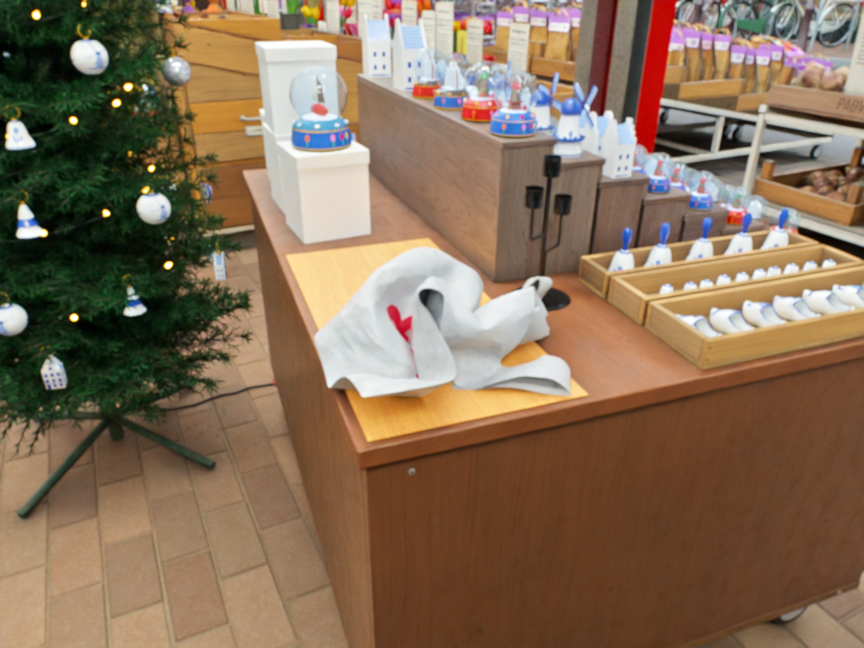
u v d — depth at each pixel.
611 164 1.018
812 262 1.012
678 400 0.797
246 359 2.138
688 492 0.886
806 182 3.294
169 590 1.327
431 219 1.240
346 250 1.133
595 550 0.873
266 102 1.283
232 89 2.677
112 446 1.735
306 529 1.476
